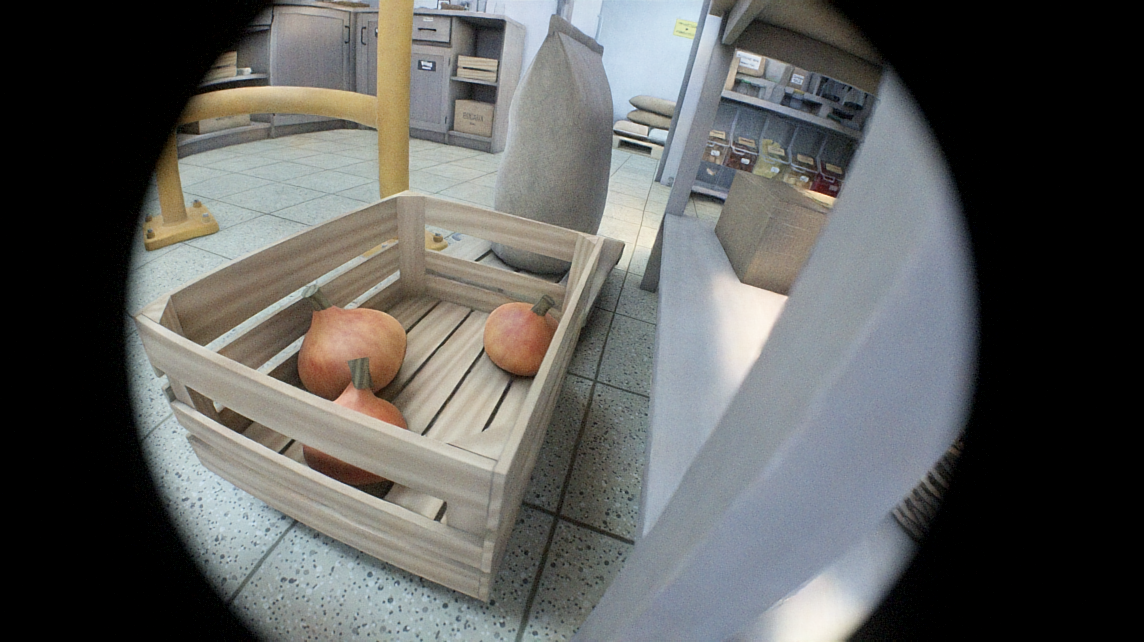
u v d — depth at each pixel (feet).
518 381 1.789
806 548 0.390
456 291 2.220
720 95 2.739
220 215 3.603
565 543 1.517
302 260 1.390
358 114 3.044
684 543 0.492
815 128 7.521
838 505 0.346
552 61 2.005
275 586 1.147
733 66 6.711
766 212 2.020
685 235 2.803
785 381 0.365
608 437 2.047
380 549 1.009
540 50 1.989
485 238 1.998
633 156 13.060
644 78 14.628
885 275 0.250
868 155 0.303
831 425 0.305
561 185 2.325
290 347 2.182
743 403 0.454
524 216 2.475
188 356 0.774
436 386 1.669
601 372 2.514
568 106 2.090
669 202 3.257
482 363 1.853
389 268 2.009
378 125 2.911
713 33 7.209
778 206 1.905
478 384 1.725
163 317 0.836
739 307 1.879
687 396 1.216
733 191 2.779
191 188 4.189
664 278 2.020
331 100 3.214
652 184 8.897
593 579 1.408
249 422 1.311
